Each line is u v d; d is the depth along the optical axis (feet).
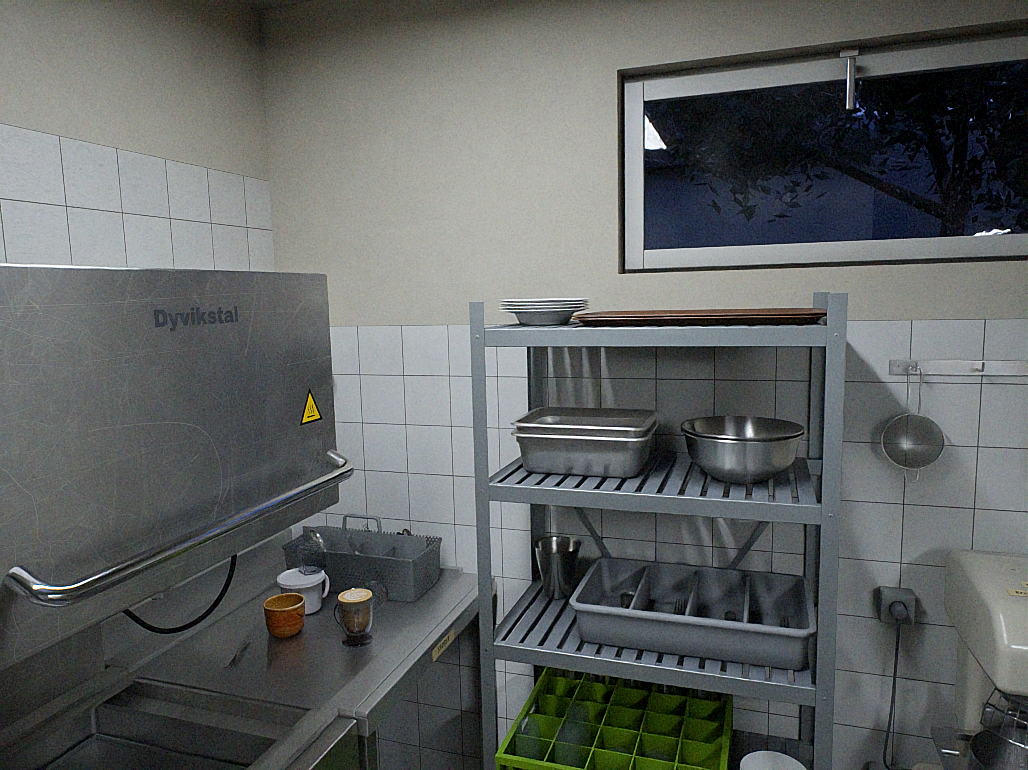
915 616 5.946
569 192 6.430
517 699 7.246
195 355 3.409
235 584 6.950
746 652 5.123
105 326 2.940
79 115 5.359
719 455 5.082
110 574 2.747
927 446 5.715
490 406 6.938
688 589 6.158
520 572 7.057
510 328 5.253
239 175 6.999
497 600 7.178
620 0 6.084
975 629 4.797
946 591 5.556
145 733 5.185
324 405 4.421
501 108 6.534
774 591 5.933
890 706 5.900
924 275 5.613
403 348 7.162
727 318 4.853
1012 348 5.485
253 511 3.518
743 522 6.301
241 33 6.988
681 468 5.736
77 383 2.824
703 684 5.076
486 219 6.713
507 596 7.136
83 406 2.851
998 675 4.382
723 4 5.832
